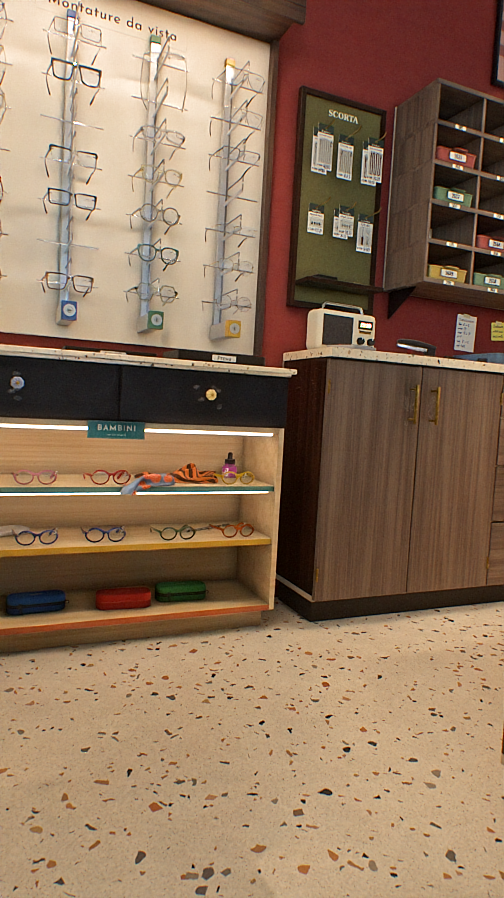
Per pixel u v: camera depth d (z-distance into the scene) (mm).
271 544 1918
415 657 1787
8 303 1798
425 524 2106
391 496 2036
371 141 2169
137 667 1617
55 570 1930
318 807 1090
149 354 1802
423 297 2417
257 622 1972
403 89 2303
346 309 2254
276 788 1137
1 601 1814
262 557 1979
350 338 2154
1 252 1779
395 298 2317
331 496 1940
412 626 2046
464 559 2193
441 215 2226
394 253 2274
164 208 1960
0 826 998
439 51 2353
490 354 2240
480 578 2233
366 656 1774
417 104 2169
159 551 2064
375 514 2016
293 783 1155
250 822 1040
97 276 1894
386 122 2286
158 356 2013
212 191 2019
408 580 2098
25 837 976
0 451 1833
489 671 1717
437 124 2084
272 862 952
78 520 1945
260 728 1345
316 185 2167
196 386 1744
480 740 1347
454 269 2168
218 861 948
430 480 2097
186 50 1943
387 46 2258
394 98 2291
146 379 1684
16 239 1792
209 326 2057
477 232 2406
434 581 2145
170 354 1779
